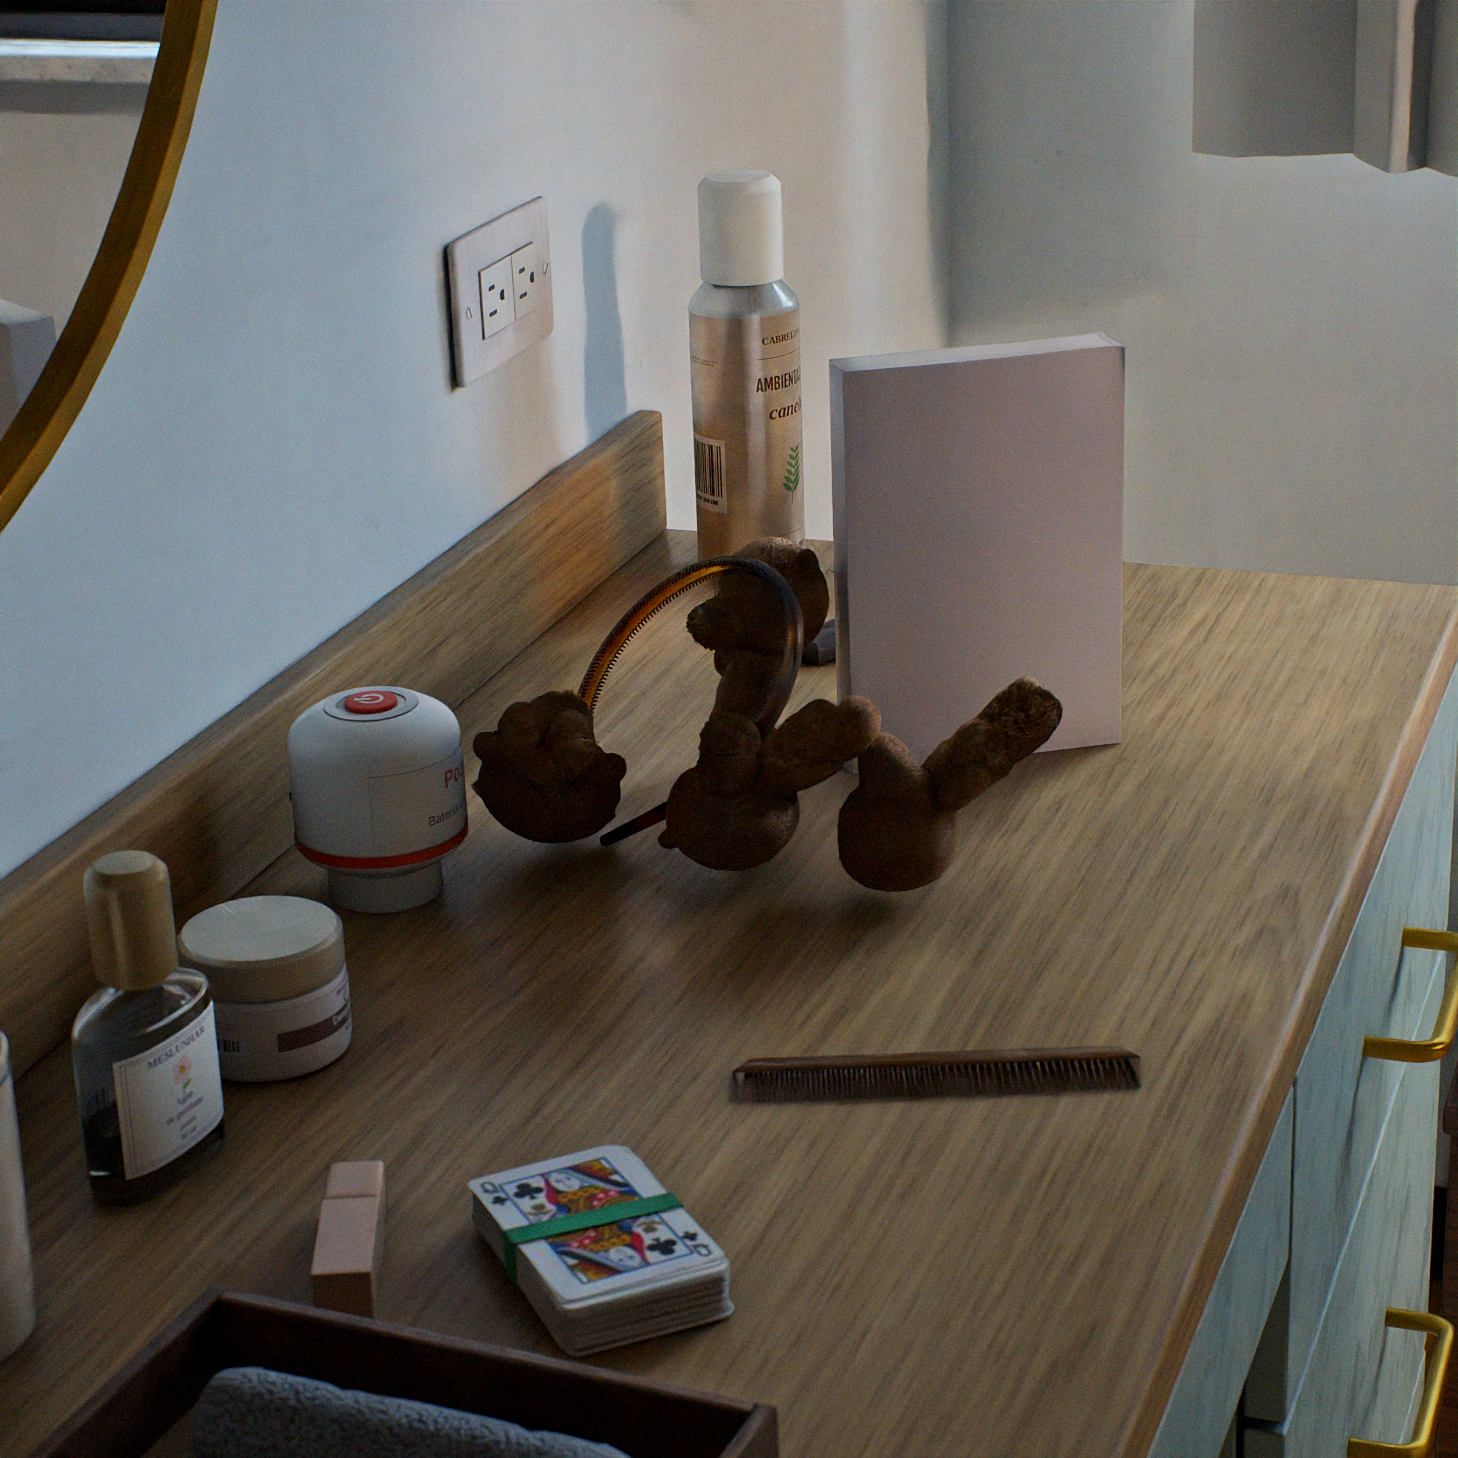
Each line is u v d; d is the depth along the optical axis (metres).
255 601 1.357
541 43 1.595
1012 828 1.365
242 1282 1.035
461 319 1.515
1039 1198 1.068
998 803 1.391
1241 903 1.284
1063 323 2.342
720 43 1.843
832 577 1.693
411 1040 1.195
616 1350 0.989
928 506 1.392
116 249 1.183
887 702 1.421
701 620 1.392
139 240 1.183
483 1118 1.135
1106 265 2.315
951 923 1.276
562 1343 0.988
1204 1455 1.087
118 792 1.261
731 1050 1.178
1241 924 1.265
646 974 1.242
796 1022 1.198
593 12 1.656
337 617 1.434
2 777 1.179
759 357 1.641
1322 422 2.302
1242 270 2.282
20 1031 1.173
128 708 1.263
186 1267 1.046
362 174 1.417
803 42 1.987
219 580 1.325
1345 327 2.272
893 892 1.306
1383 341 2.266
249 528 1.346
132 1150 1.076
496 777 1.333
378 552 1.468
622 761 1.312
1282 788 1.396
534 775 1.299
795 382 1.661
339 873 1.299
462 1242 1.054
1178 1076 1.146
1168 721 1.477
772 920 1.285
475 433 1.561
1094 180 2.295
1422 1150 1.686
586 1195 1.047
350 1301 1.006
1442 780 1.616
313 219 1.376
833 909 1.293
